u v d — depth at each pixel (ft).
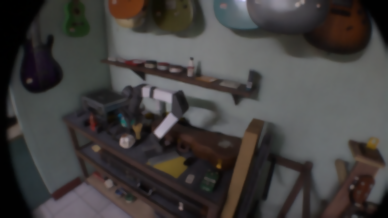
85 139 5.388
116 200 4.913
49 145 4.357
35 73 3.268
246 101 3.685
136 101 3.133
